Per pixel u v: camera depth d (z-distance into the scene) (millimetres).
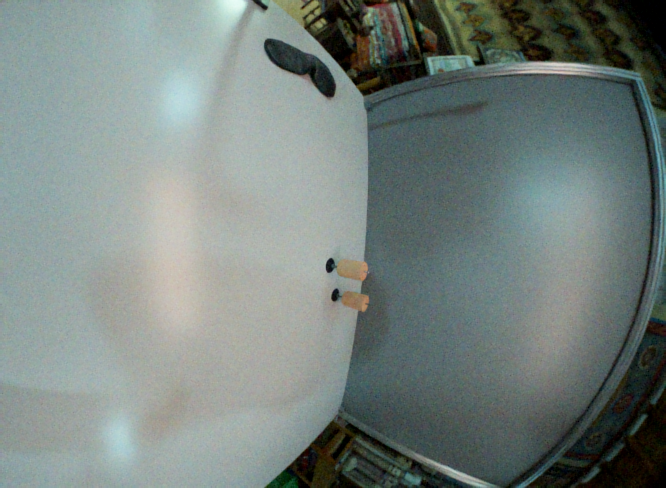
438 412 467
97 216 120
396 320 586
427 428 492
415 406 536
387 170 535
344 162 456
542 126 170
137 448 148
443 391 461
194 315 227
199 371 238
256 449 364
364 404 714
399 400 586
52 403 70
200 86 160
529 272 278
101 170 112
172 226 188
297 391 463
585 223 145
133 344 163
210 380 254
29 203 59
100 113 89
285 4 755
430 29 847
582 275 162
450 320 451
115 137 112
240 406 309
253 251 289
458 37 722
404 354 570
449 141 374
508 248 317
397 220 544
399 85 400
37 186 62
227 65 173
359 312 696
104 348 134
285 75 252
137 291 166
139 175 145
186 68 136
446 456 416
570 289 190
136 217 154
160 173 163
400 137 476
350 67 1154
